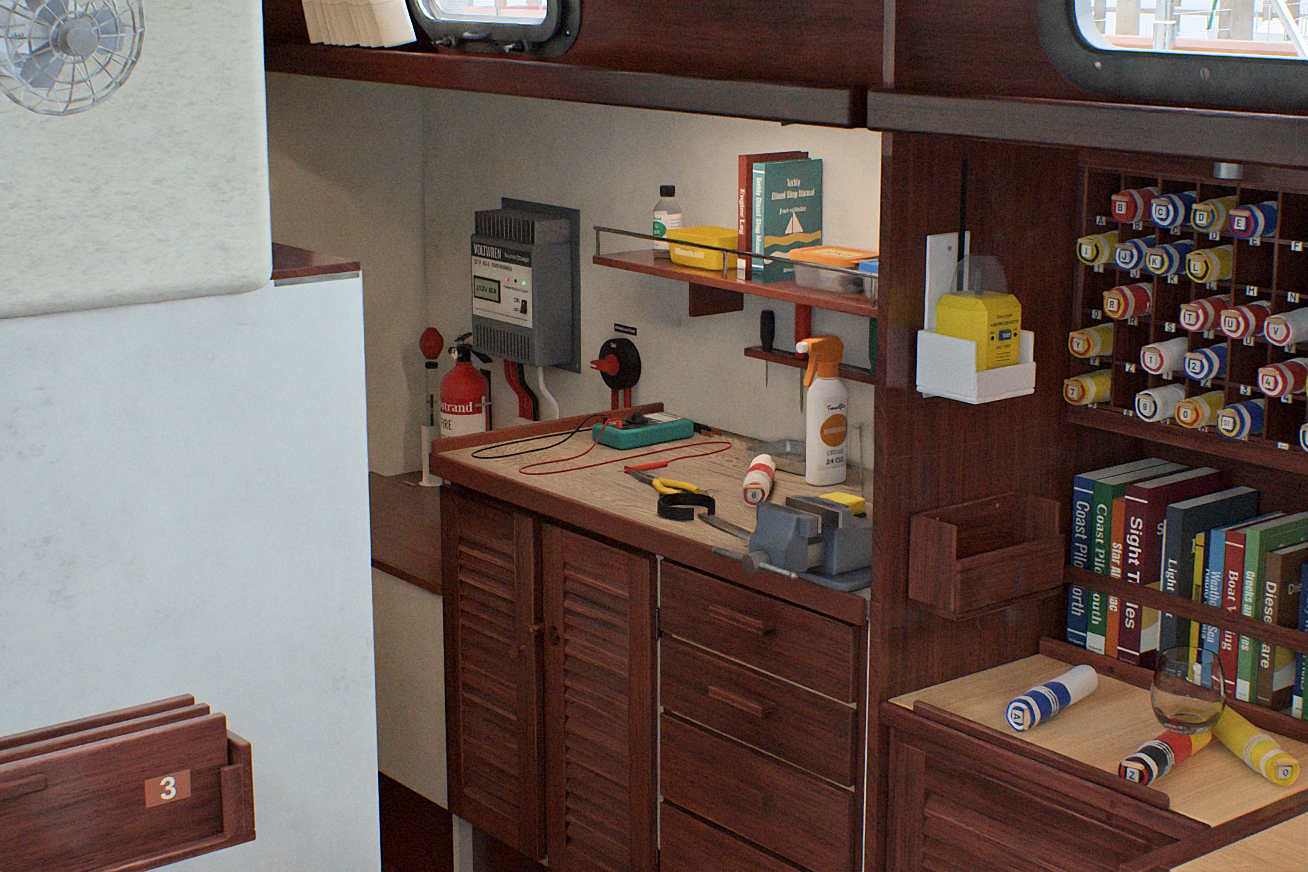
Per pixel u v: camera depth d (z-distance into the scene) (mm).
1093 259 2964
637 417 3834
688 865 3348
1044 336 3026
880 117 2702
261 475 2309
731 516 3355
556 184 4251
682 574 3253
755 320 3833
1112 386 3009
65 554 2182
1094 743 2789
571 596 3512
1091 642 3099
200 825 2217
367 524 2405
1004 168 2912
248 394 2281
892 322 2829
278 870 2413
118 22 1982
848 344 3651
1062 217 3004
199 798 2211
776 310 3785
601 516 3372
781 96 2842
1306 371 2766
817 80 2912
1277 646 2874
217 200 2196
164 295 2184
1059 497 3110
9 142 2048
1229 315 2782
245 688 2344
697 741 3283
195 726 2193
